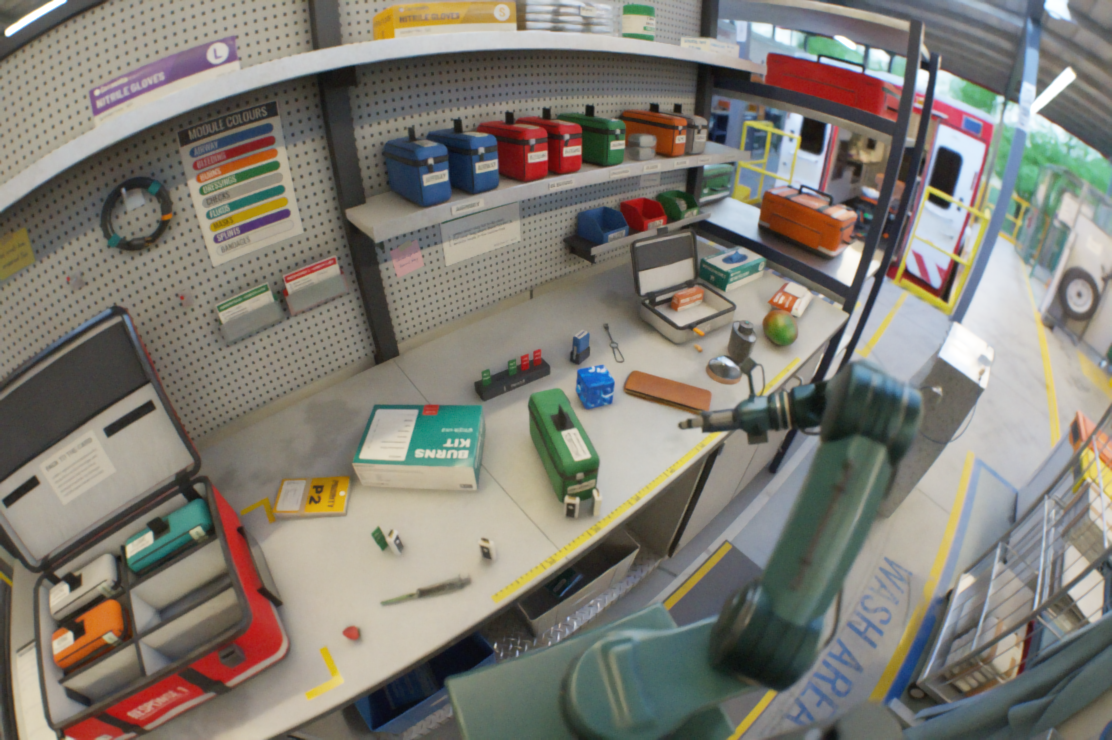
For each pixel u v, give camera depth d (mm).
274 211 774
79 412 490
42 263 467
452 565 698
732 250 1451
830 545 325
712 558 1600
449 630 612
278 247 823
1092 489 605
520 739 382
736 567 1560
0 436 375
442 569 692
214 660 432
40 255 457
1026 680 428
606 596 1372
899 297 3257
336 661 560
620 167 1007
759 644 326
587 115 999
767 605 342
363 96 755
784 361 1089
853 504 322
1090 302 2476
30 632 430
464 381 1047
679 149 1116
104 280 587
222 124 606
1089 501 586
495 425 939
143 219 594
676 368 1071
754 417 593
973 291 2694
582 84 1049
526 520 765
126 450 564
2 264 392
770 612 339
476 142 769
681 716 336
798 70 1176
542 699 418
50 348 420
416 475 786
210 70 423
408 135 782
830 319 1254
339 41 625
